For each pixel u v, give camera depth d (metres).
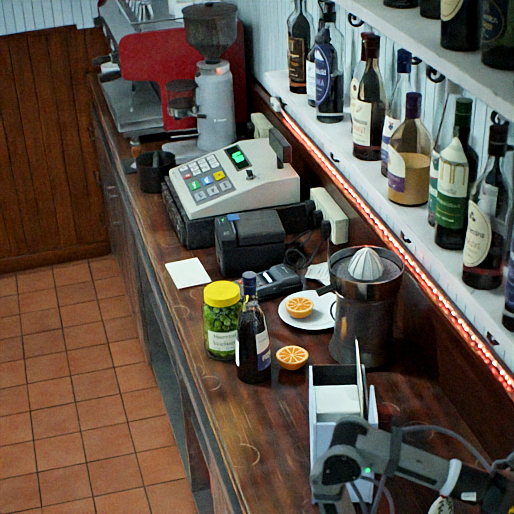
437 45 1.447
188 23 2.950
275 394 2.131
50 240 4.693
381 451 1.306
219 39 2.953
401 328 2.300
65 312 4.387
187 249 2.718
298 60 2.345
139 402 3.790
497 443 1.863
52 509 3.296
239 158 2.806
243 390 2.149
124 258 3.898
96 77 4.136
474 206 1.476
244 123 3.542
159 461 3.488
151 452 3.532
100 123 4.045
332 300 2.426
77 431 3.654
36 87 4.179
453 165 1.567
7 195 4.475
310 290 2.498
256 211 2.688
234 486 1.921
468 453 1.933
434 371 2.136
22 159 4.381
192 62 3.217
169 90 3.082
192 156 3.203
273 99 3.040
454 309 1.970
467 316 1.940
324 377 2.038
